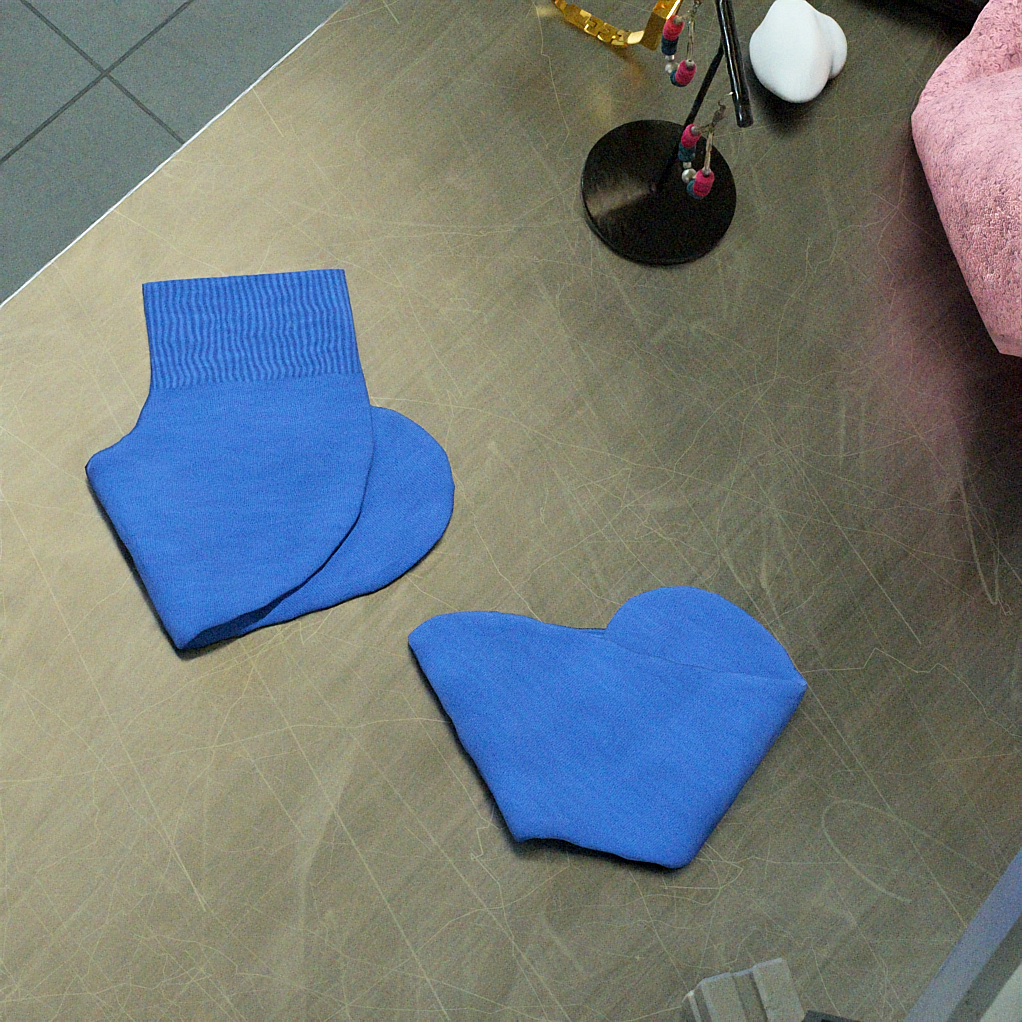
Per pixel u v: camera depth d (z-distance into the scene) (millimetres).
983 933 670
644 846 959
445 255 1035
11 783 939
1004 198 996
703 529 1012
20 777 940
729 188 1059
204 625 957
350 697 968
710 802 964
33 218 1949
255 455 989
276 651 970
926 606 1015
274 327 1011
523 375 1022
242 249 1022
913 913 973
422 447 1003
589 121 1065
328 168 1040
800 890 969
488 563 994
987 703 1005
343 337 1013
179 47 2015
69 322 1001
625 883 960
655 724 975
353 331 1016
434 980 938
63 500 977
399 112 1053
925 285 1062
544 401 1020
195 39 2019
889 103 1088
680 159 998
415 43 1065
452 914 947
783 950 961
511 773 953
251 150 1037
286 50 2028
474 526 998
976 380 1051
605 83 1072
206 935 931
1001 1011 656
